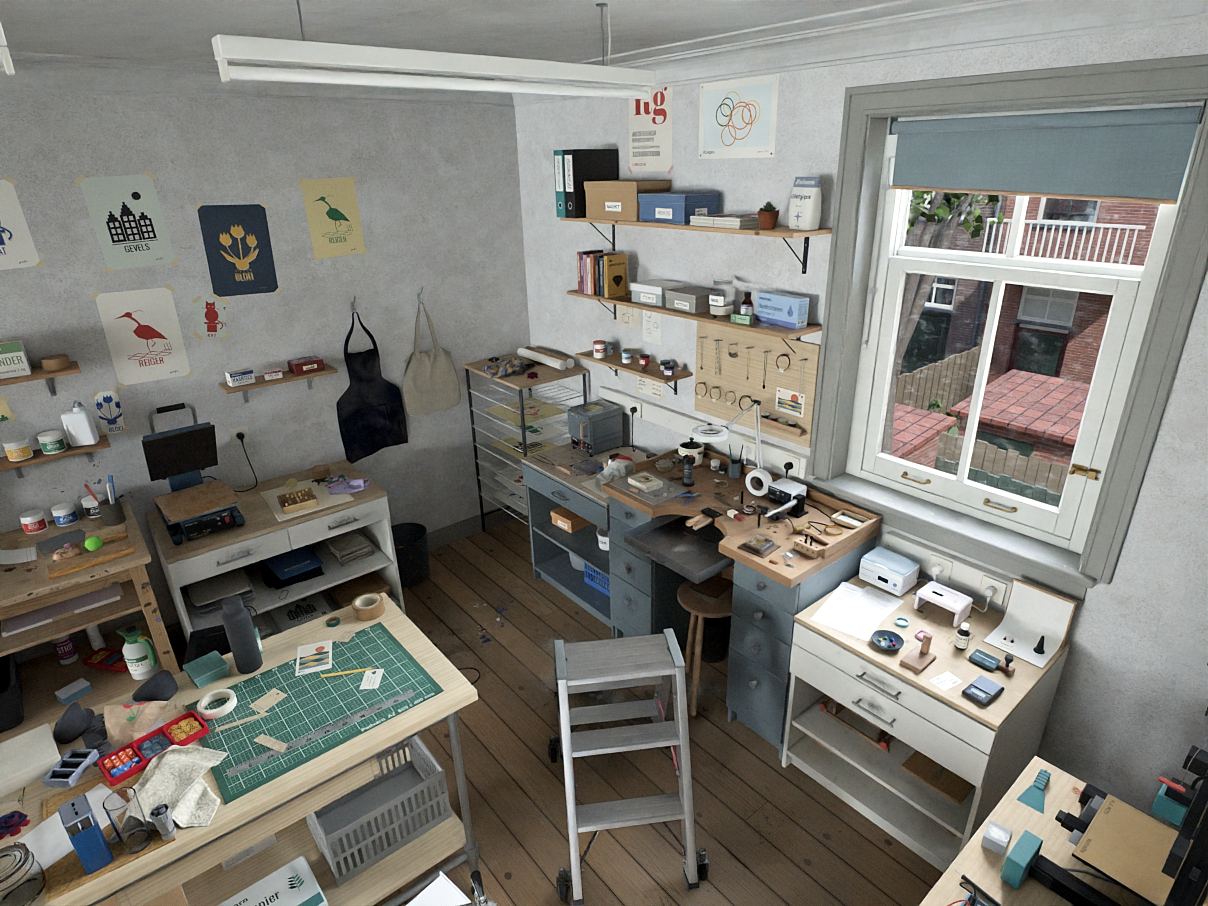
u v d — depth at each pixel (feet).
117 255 9.875
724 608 9.585
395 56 5.279
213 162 10.303
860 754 8.448
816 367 9.439
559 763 9.442
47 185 9.160
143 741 6.078
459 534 15.142
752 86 9.080
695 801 8.833
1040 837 5.375
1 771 5.616
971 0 6.447
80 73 8.924
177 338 10.665
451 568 14.097
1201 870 4.138
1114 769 7.819
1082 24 6.199
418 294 12.987
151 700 6.499
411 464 13.947
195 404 11.099
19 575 8.843
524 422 12.857
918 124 7.688
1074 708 7.995
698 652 9.833
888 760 8.352
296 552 12.074
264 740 6.100
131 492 10.866
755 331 9.156
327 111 11.098
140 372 10.477
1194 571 6.723
